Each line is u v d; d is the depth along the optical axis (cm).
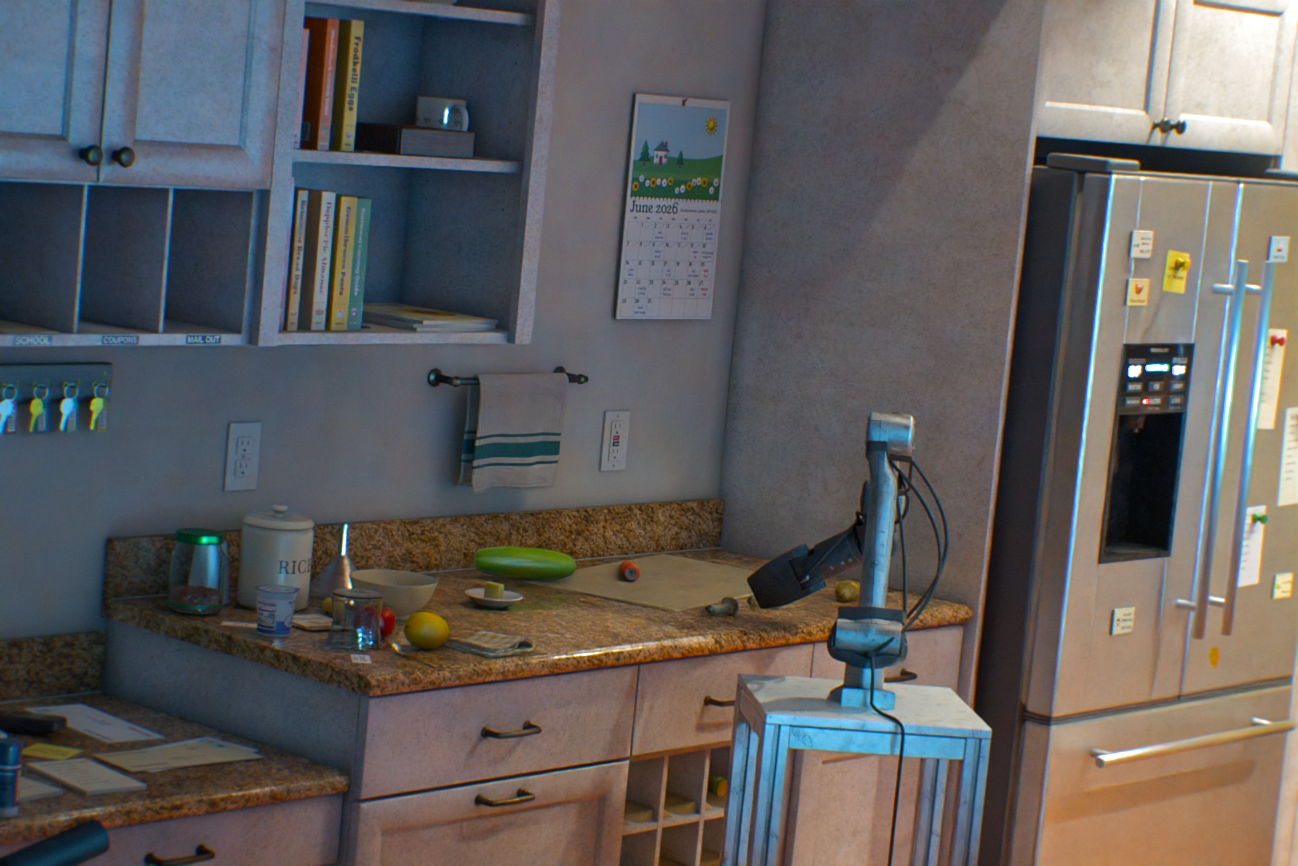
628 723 513.5
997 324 576.5
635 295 593.3
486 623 516.5
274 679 481.1
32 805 431.0
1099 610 582.2
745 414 617.4
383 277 543.0
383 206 540.5
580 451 589.9
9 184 466.9
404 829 477.6
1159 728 604.9
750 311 616.0
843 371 600.8
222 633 487.2
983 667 585.5
